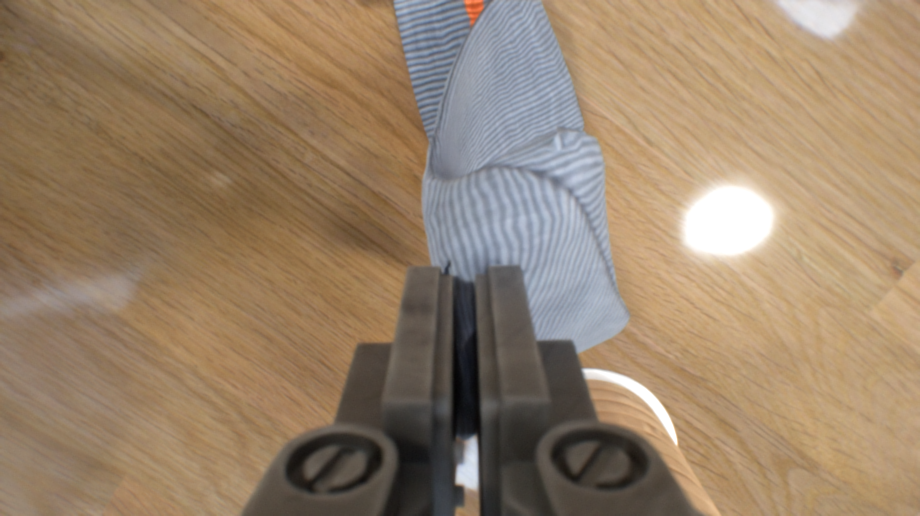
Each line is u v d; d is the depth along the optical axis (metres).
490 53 0.208
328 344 0.269
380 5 0.241
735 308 0.263
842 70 0.243
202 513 0.287
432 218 0.121
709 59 0.243
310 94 0.249
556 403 0.083
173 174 0.256
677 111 0.247
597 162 0.120
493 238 0.108
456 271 0.109
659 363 0.269
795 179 0.252
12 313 0.269
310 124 0.251
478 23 0.196
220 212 0.259
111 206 0.259
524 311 0.089
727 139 0.249
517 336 0.082
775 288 0.261
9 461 0.283
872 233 0.256
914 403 0.270
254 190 0.257
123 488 0.285
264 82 0.248
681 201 0.254
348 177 0.255
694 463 0.278
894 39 0.241
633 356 0.268
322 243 0.261
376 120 0.250
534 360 0.077
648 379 0.270
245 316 0.268
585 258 0.124
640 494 0.060
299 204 0.257
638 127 0.249
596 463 0.066
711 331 0.265
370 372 0.090
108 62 0.247
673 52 0.243
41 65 0.248
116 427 0.279
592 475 0.065
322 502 0.060
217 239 0.261
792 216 0.255
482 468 0.074
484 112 0.217
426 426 0.071
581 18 0.241
